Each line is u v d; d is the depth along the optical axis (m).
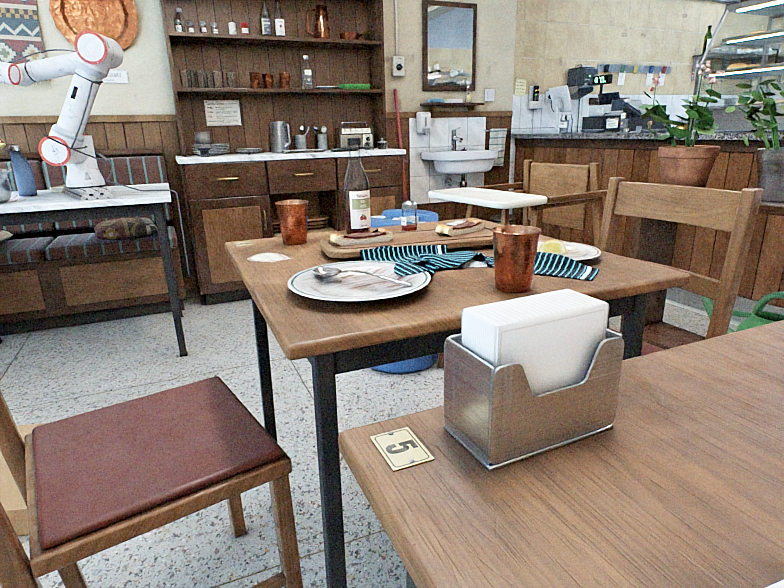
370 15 3.416
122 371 2.306
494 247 0.797
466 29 3.746
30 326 2.798
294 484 1.537
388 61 3.609
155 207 2.231
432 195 1.939
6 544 0.692
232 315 2.984
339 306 0.758
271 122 3.276
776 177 1.311
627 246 3.305
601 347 0.401
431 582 0.294
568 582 0.290
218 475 0.863
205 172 2.899
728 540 0.317
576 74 4.081
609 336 0.422
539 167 2.090
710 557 0.305
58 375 2.282
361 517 1.400
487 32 3.844
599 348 0.402
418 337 0.753
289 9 3.248
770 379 0.513
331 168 3.178
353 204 1.215
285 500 0.947
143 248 2.853
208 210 2.957
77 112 2.017
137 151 3.094
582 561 0.304
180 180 3.289
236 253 1.110
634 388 0.502
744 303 2.657
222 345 2.563
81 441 0.962
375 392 2.066
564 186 2.000
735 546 0.312
